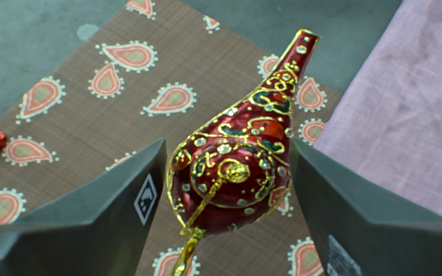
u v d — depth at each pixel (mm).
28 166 174
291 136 134
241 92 186
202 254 170
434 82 188
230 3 197
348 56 194
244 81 187
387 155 179
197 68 187
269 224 174
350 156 174
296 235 174
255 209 122
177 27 191
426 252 55
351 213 79
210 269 169
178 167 125
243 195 109
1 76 184
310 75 191
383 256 68
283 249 173
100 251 79
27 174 174
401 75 187
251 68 189
